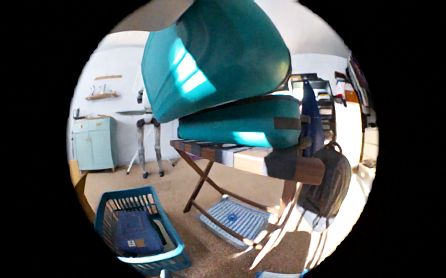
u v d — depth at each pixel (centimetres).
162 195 65.6
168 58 11.3
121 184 58.3
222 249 25.7
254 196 71.3
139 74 109.8
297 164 10.6
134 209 29.4
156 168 124.1
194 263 15.4
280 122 14.5
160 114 27.5
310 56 95.5
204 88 10.9
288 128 14.0
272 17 45.8
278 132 15.1
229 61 6.9
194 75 10.3
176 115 22.0
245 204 62.2
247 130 19.3
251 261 16.5
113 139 81.6
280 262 10.5
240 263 16.3
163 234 25.0
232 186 90.7
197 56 8.3
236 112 20.9
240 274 9.6
